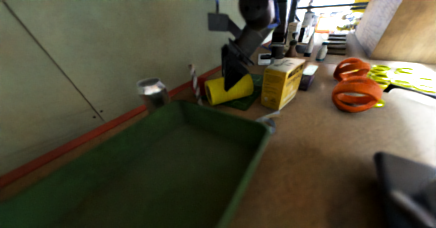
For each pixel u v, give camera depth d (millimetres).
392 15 619
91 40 359
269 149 292
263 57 787
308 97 453
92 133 363
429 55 617
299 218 194
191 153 292
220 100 412
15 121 299
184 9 551
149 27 464
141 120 283
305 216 195
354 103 399
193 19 600
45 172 277
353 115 367
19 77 287
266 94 398
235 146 300
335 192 218
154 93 325
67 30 322
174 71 598
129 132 267
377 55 701
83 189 225
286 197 216
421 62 640
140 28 443
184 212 205
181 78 641
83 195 227
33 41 289
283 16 575
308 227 185
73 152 316
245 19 260
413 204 134
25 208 178
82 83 369
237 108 420
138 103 510
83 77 367
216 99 402
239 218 197
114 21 386
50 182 192
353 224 185
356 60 491
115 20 387
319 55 722
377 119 349
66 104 356
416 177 191
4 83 275
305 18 1277
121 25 401
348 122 346
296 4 1522
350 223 186
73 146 329
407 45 633
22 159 323
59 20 308
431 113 356
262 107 421
